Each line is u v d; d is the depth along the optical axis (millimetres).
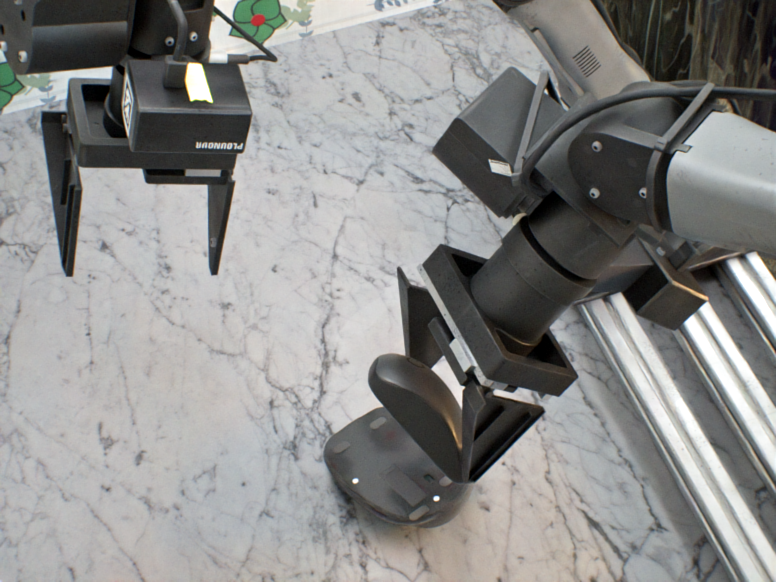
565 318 1275
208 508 1163
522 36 1511
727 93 796
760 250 770
